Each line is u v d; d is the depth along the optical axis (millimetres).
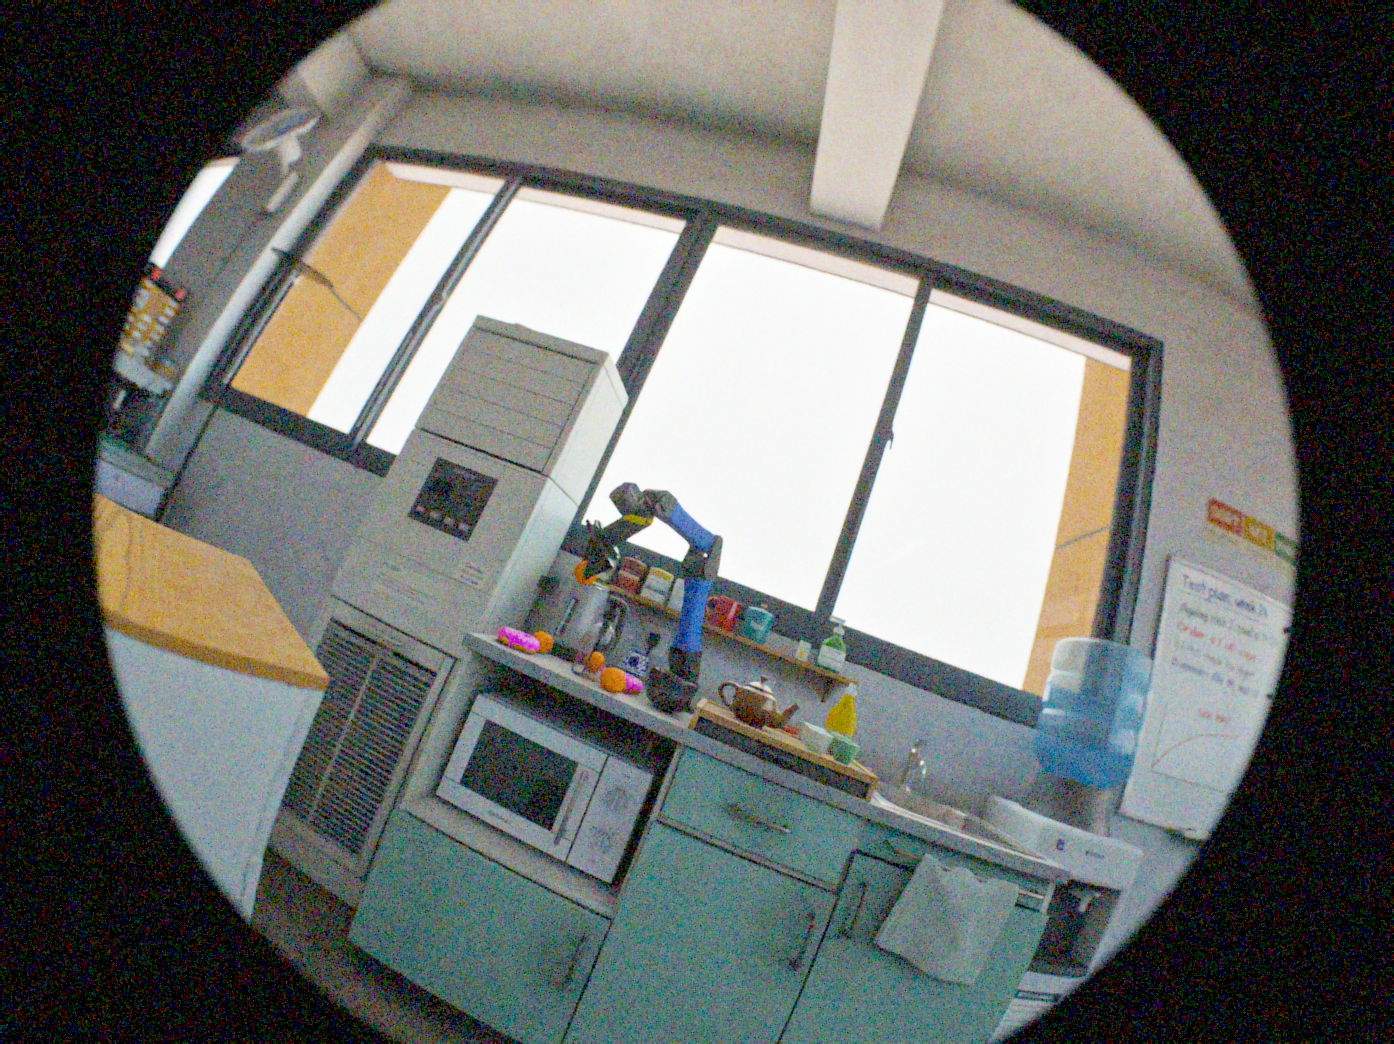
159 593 597
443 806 1144
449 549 1468
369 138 2457
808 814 1012
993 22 1422
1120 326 1874
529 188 2347
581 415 1568
